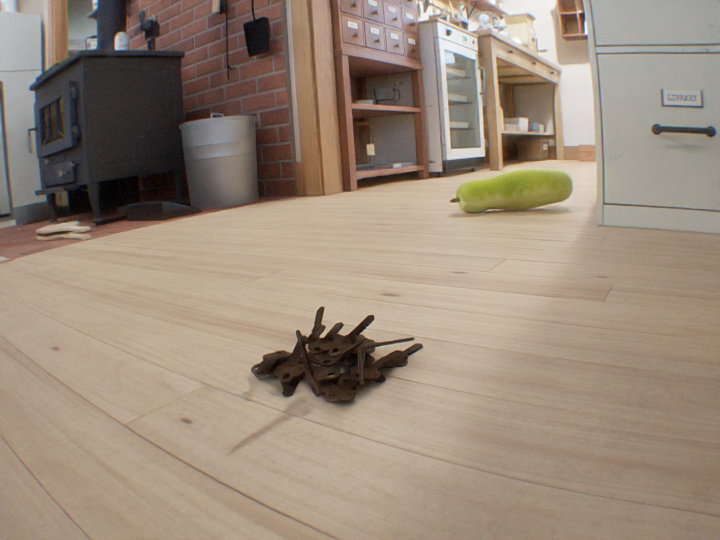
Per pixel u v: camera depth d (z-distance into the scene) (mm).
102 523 222
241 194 1918
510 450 279
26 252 1246
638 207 924
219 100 2208
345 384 369
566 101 4479
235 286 700
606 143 932
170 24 2305
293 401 361
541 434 291
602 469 246
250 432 320
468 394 353
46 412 342
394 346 452
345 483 263
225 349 469
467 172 3028
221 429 324
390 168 2477
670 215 887
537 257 746
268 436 315
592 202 1365
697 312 455
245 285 702
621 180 932
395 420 326
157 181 2628
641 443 262
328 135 2003
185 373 417
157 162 2048
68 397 369
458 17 3638
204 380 402
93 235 1454
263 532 224
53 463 273
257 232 1183
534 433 293
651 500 211
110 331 535
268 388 384
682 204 867
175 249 1044
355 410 343
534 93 4641
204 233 1244
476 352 424
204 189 1877
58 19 3204
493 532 213
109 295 697
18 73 3166
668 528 189
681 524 189
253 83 2065
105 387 390
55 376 411
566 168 3153
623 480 232
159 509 238
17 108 3217
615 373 355
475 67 2880
